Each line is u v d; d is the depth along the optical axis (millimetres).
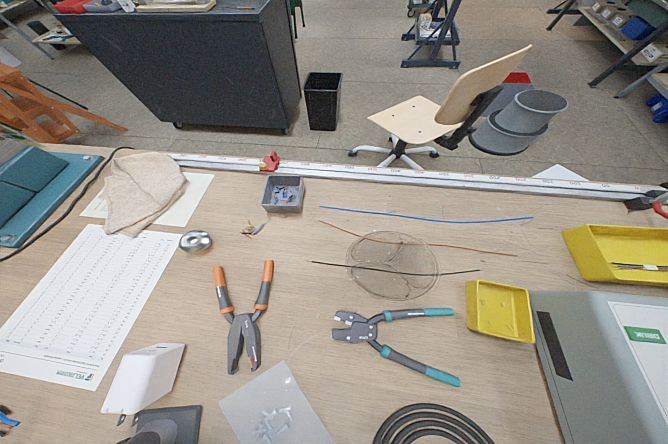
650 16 1626
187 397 291
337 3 3350
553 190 429
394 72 2263
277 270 375
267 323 333
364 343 314
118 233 426
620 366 210
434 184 441
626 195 416
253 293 357
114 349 323
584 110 1828
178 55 1225
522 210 414
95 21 1105
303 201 446
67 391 300
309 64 2425
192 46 1166
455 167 1571
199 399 289
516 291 331
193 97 1508
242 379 298
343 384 291
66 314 352
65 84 2432
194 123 1772
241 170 488
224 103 1525
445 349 306
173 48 1190
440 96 2016
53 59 2773
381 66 2336
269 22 1110
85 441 273
